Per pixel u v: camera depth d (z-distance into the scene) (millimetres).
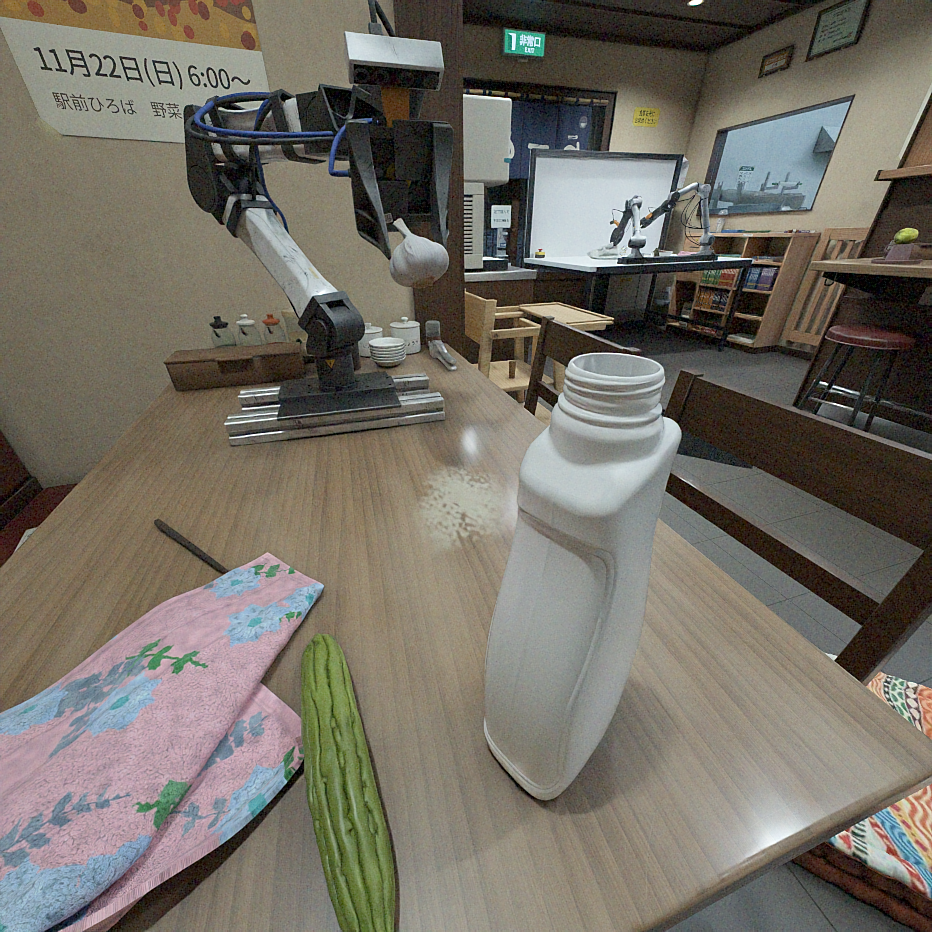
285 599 367
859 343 1908
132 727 262
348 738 247
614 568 171
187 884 222
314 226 1024
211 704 278
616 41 3703
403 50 387
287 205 989
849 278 2102
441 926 207
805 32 3282
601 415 153
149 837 226
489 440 673
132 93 831
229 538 463
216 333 969
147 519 494
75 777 234
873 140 2997
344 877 202
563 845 233
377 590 395
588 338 992
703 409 706
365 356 1110
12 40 761
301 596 369
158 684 288
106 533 472
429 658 332
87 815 222
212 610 352
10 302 921
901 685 957
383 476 577
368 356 1108
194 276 997
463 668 324
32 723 281
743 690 309
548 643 189
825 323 3368
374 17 388
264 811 248
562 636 184
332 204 1015
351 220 1043
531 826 240
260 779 256
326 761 235
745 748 276
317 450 645
